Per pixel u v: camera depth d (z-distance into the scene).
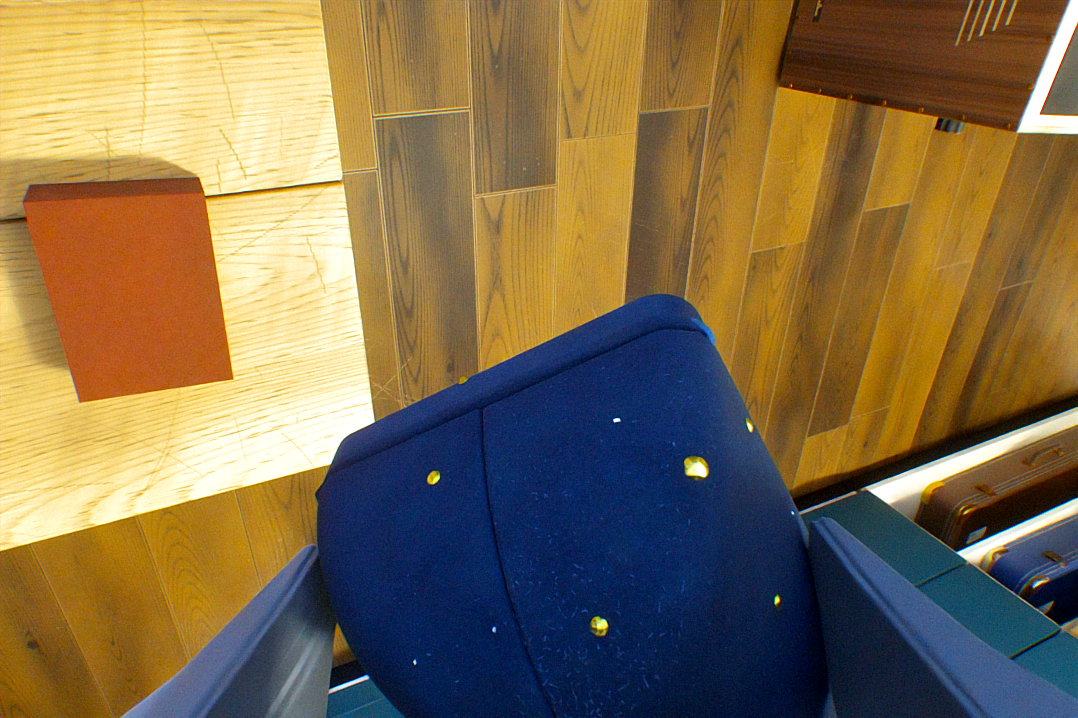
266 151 0.295
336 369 0.356
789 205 1.534
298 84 0.289
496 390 0.094
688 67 1.272
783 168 1.478
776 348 1.738
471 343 1.349
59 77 0.255
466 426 0.091
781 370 1.786
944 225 1.794
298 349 0.342
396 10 1.025
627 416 0.079
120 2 0.252
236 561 1.351
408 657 0.080
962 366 2.148
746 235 1.521
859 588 0.080
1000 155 1.760
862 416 2.041
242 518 1.313
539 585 0.076
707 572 0.072
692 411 0.077
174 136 0.279
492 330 1.356
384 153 1.113
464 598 0.079
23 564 1.174
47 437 0.311
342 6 0.994
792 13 1.312
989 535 2.216
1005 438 2.257
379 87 1.064
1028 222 1.945
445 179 1.175
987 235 1.892
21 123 0.256
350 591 0.086
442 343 1.321
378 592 0.084
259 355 0.335
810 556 0.097
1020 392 2.384
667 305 0.090
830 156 1.519
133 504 0.343
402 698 0.081
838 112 1.471
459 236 1.235
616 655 0.072
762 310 1.653
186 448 0.342
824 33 1.252
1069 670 1.499
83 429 0.316
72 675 1.314
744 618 0.076
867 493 1.998
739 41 1.292
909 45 1.117
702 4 1.227
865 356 1.911
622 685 0.072
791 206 1.538
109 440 0.324
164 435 0.334
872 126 1.530
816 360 1.828
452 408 0.096
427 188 1.169
